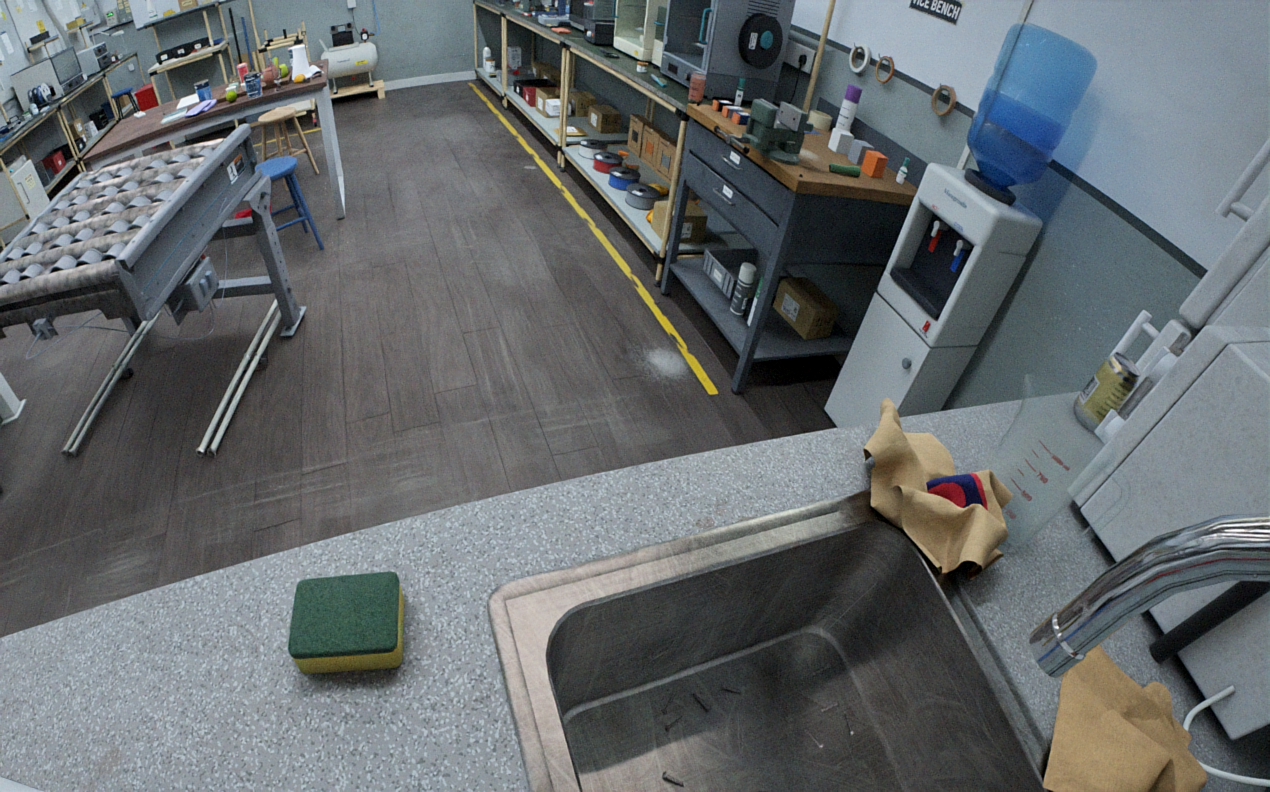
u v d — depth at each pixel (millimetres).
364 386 2048
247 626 452
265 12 3863
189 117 2198
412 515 1708
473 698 420
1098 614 163
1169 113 691
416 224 2823
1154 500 409
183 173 1532
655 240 2388
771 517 506
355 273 2538
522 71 4365
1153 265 835
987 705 415
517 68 4747
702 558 482
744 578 507
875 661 567
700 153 1805
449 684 426
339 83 4597
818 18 1657
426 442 1875
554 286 2424
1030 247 1140
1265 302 420
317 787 383
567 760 392
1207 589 359
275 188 3321
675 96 1881
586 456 1835
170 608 462
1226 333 315
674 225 2138
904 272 1444
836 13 1564
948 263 1319
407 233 2763
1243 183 417
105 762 385
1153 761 298
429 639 446
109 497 1795
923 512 465
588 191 3080
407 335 2221
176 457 1887
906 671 520
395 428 1916
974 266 1168
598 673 556
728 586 508
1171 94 673
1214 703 358
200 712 411
